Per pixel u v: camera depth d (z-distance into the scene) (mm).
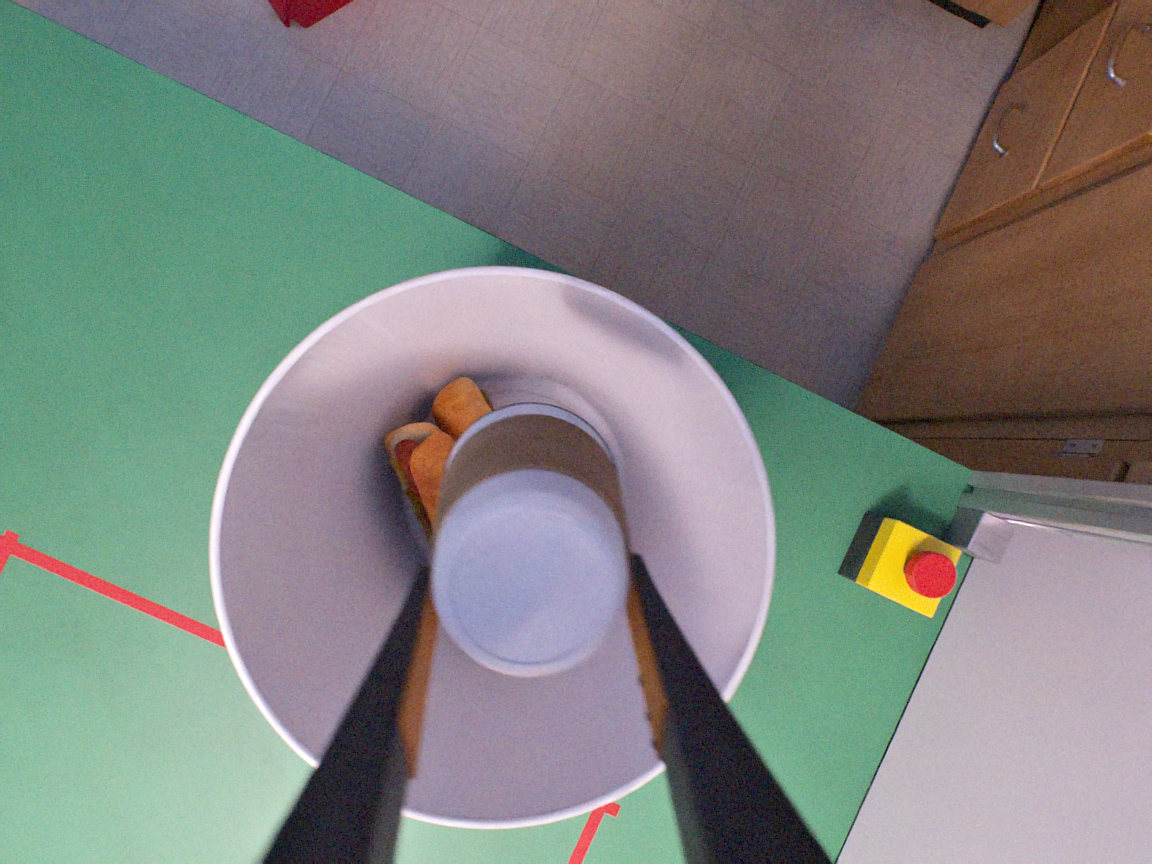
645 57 1308
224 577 257
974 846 457
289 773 544
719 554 324
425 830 552
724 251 1319
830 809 575
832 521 575
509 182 1290
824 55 1333
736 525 304
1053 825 412
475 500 130
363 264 548
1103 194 823
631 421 463
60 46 532
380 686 116
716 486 327
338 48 1268
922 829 505
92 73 534
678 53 1313
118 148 535
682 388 311
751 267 1322
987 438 856
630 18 1306
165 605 538
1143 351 660
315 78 1266
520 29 1292
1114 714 407
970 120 1353
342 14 1269
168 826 538
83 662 533
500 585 126
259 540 288
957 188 1217
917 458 580
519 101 1292
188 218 539
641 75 1308
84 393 534
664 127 1311
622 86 1305
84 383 534
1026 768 447
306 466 331
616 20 1304
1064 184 940
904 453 579
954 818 482
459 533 124
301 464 324
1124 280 726
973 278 1026
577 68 1299
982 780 475
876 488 578
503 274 256
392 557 474
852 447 576
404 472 436
